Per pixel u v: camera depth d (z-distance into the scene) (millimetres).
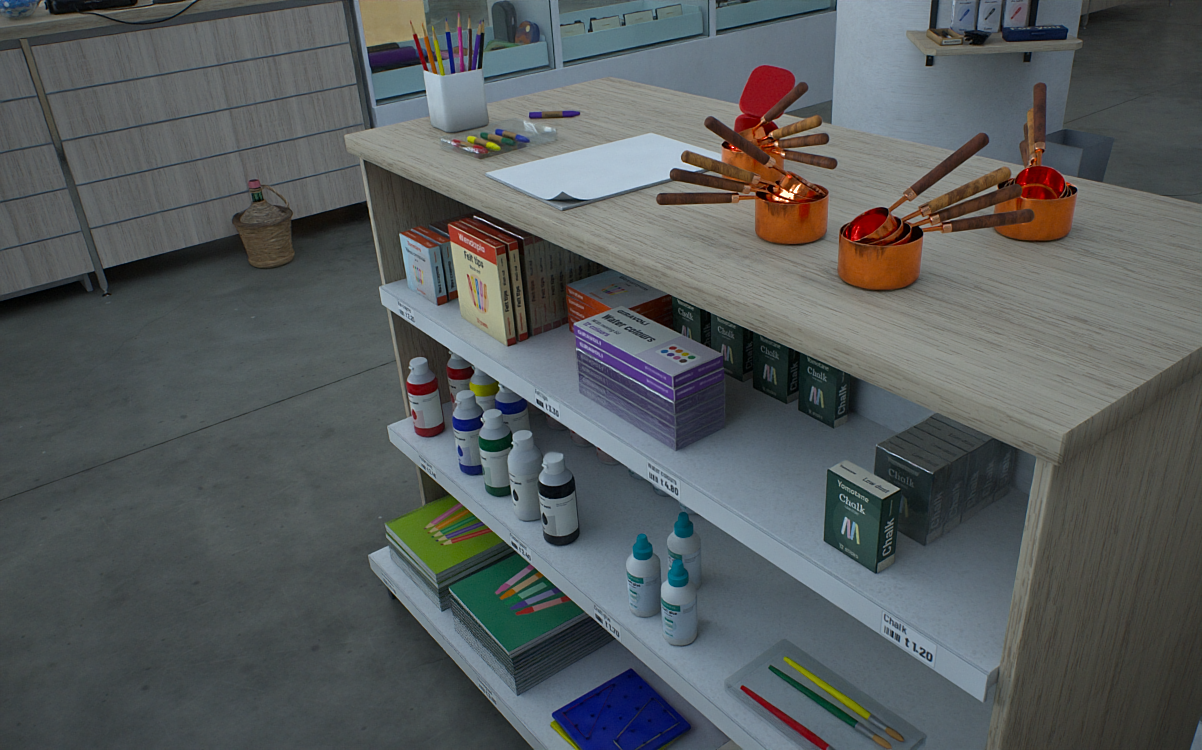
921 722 1218
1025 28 3298
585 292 1526
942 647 944
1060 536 852
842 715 1218
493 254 1489
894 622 987
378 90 4055
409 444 1859
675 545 1411
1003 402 803
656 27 4788
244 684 1896
